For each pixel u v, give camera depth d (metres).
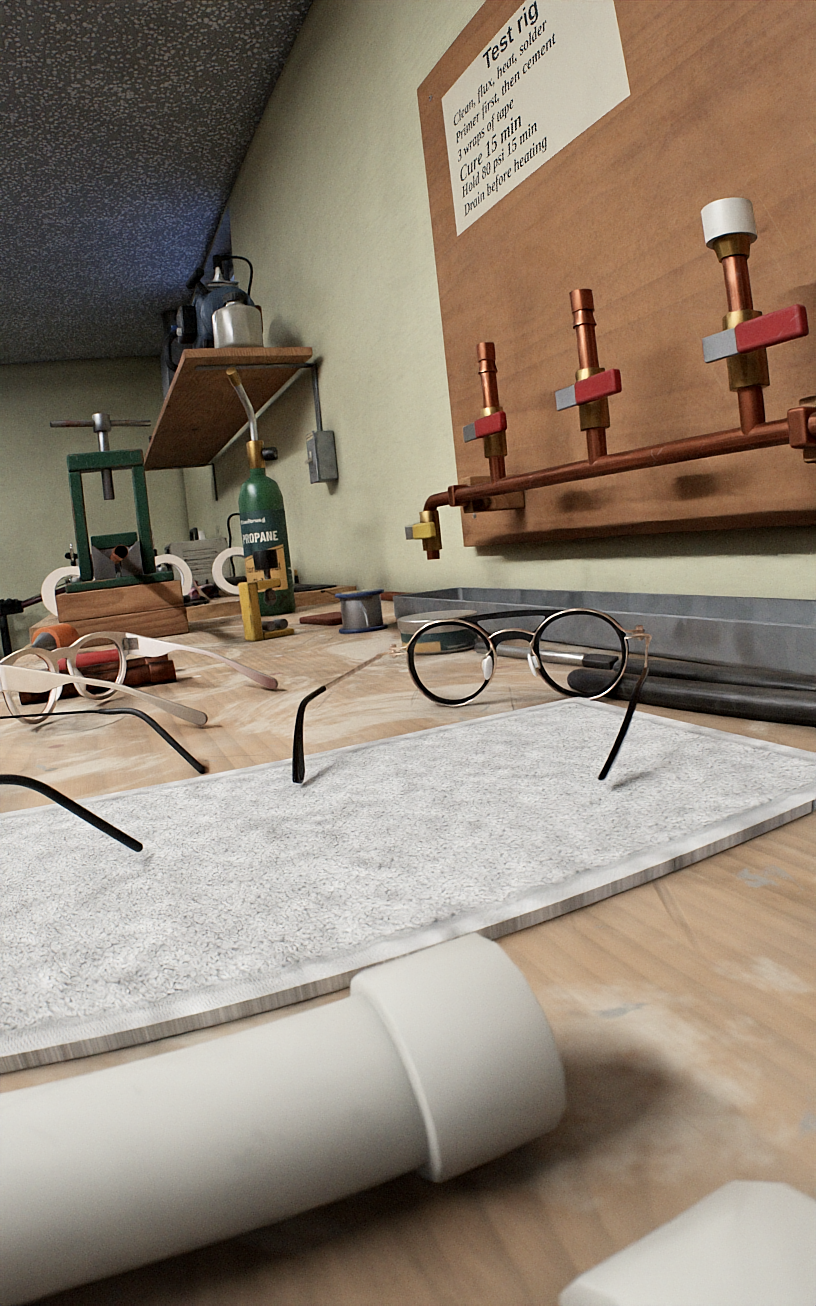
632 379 0.635
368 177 1.132
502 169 0.754
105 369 3.598
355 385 1.315
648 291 0.595
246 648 0.758
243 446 2.284
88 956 0.156
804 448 0.402
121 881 0.197
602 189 0.620
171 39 1.300
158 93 1.489
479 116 0.774
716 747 0.267
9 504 3.453
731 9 0.445
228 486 2.613
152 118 1.589
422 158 0.957
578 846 0.196
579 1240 0.079
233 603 1.346
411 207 1.011
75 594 0.932
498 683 0.451
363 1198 0.090
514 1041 0.089
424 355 1.046
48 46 1.235
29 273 2.374
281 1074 0.083
